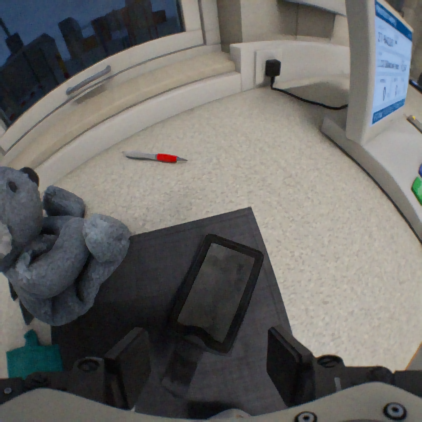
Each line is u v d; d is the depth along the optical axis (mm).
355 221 196
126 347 61
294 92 377
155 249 210
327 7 219
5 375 98
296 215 213
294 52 344
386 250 168
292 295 167
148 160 293
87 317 170
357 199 212
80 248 166
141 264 202
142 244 215
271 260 189
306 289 167
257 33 314
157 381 132
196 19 316
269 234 205
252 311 164
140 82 330
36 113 281
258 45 303
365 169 231
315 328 145
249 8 255
